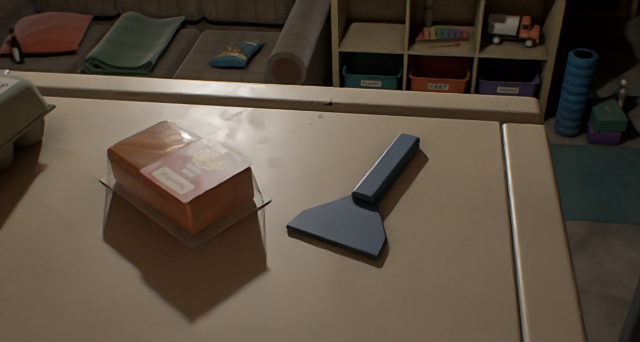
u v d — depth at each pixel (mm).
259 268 570
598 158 3451
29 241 604
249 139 726
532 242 586
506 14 3792
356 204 626
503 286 546
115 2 3873
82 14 3941
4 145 668
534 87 3636
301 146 713
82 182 673
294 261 575
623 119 3468
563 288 542
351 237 590
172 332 517
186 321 525
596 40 4528
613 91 3990
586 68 3371
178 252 588
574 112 3525
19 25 3712
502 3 3759
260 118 760
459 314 524
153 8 3843
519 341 502
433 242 590
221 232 607
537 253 575
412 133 728
